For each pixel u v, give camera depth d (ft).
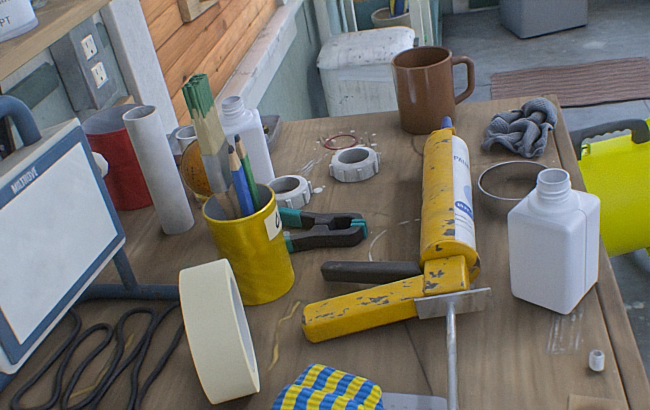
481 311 2.065
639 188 5.807
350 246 2.455
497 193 2.595
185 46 4.397
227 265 1.913
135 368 2.086
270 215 2.160
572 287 1.938
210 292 1.759
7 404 2.075
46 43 2.195
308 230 2.602
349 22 9.981
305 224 2.601
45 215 1.835
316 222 2.526
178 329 2.209
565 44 11.680
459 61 3.070
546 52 11.525
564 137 2.866
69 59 2.974
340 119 3.397
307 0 7.879
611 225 5.826
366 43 7.380
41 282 1.819
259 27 5.993
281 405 1.740
